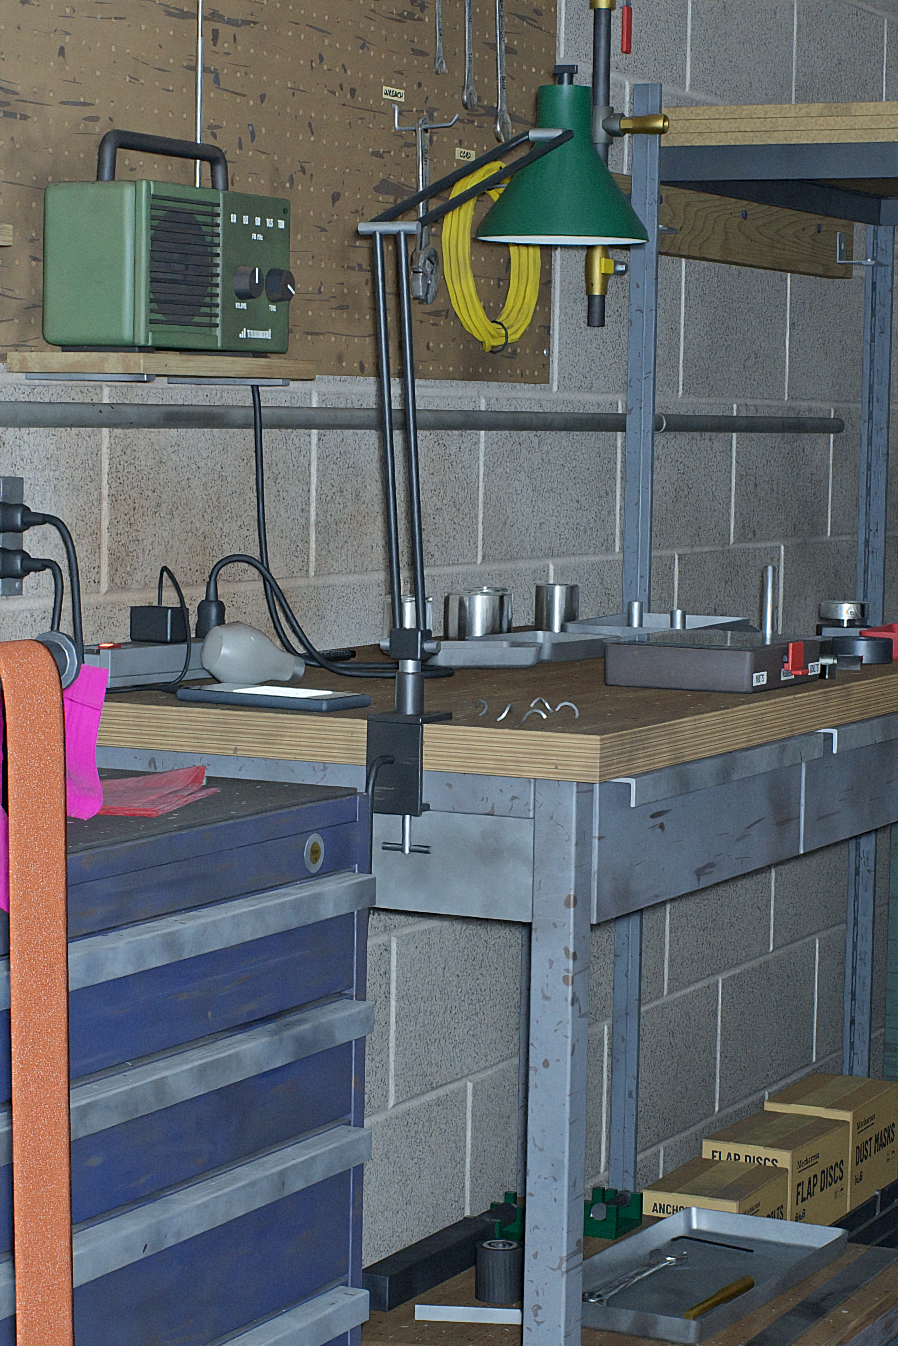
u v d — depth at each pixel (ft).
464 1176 12.256
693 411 13.969
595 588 13.091
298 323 10.553
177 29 9.765
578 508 12.896
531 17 12.062
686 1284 11.084
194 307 9.197
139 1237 6.989
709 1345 10.377
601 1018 13.391
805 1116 14.117
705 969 14.454
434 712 8.522
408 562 11.546
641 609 11.614
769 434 14.833
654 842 8.853
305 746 8.570
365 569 11.247
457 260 11.292
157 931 7.007
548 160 9.093
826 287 15.439
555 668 10.320
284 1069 7.727
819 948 15.855
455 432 11.838
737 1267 11.318
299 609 10.828
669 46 13.501
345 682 9.640
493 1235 11.433
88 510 9.603
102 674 7.105
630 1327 10.442
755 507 14.717
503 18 11.522
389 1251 11.704
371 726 8.445
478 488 12.042
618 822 8.613
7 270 9.009
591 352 12.929
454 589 11.902
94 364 8.891
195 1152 7.360
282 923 7.504
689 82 13.727
